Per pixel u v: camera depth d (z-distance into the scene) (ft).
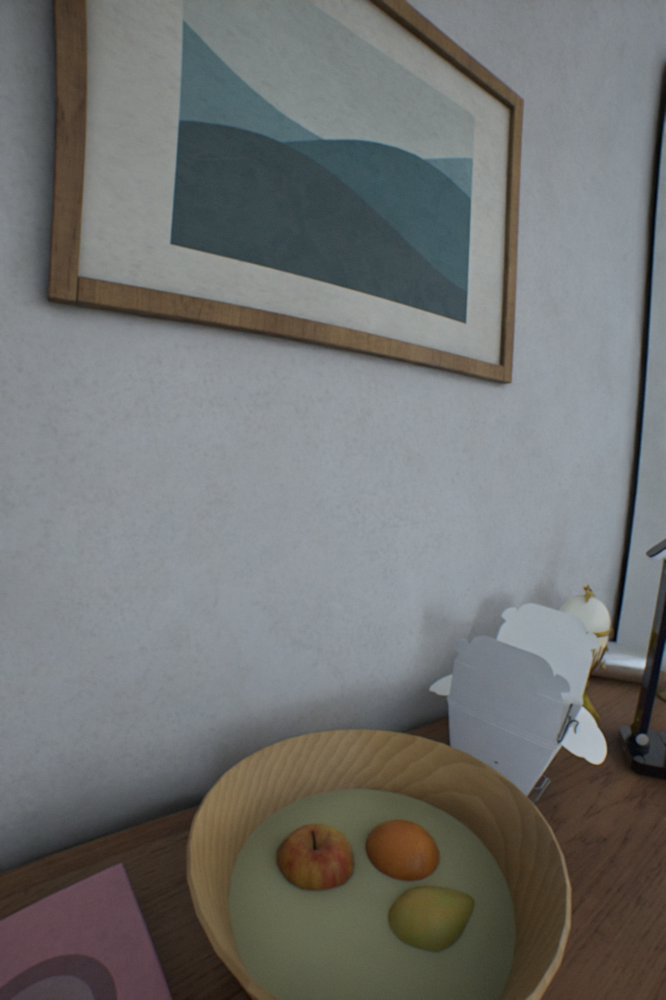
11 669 1.290
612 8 2.570
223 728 1.700
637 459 3.320
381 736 1.567
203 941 1.118
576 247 2.612
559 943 0.847
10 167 1.146
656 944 1.166
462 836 1.317
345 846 1.212
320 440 1.792
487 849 1.265
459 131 1.973
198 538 1.573
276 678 1.804
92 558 1.391
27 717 1.325
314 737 1.537
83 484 1.354
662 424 3.054
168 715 1.577
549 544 2.750
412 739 1.546
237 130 1.439
